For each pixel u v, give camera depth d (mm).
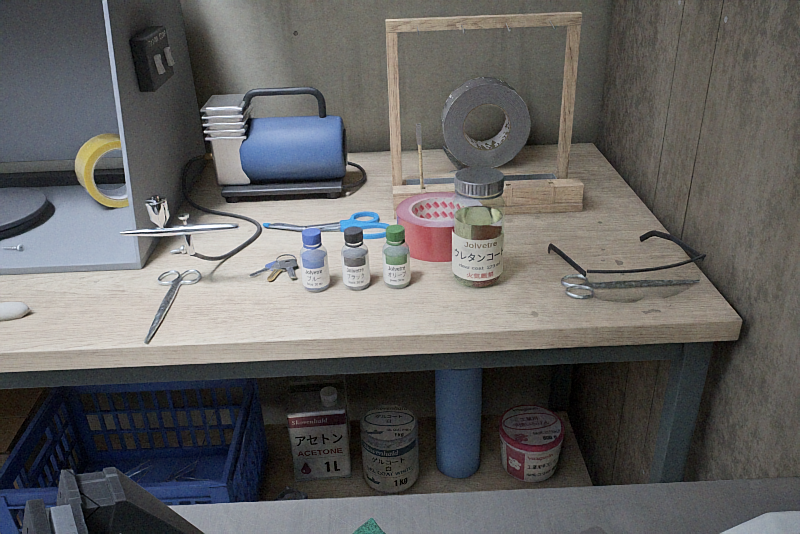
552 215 1033
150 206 807
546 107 1286
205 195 1147
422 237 905
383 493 1362
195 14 1192
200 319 812
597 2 1201
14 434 1325
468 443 1349
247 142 1080
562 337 779
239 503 500
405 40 1222
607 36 1229
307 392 1366
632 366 1176
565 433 1493
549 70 1254
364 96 1267
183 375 825
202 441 1508
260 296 854
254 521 485
